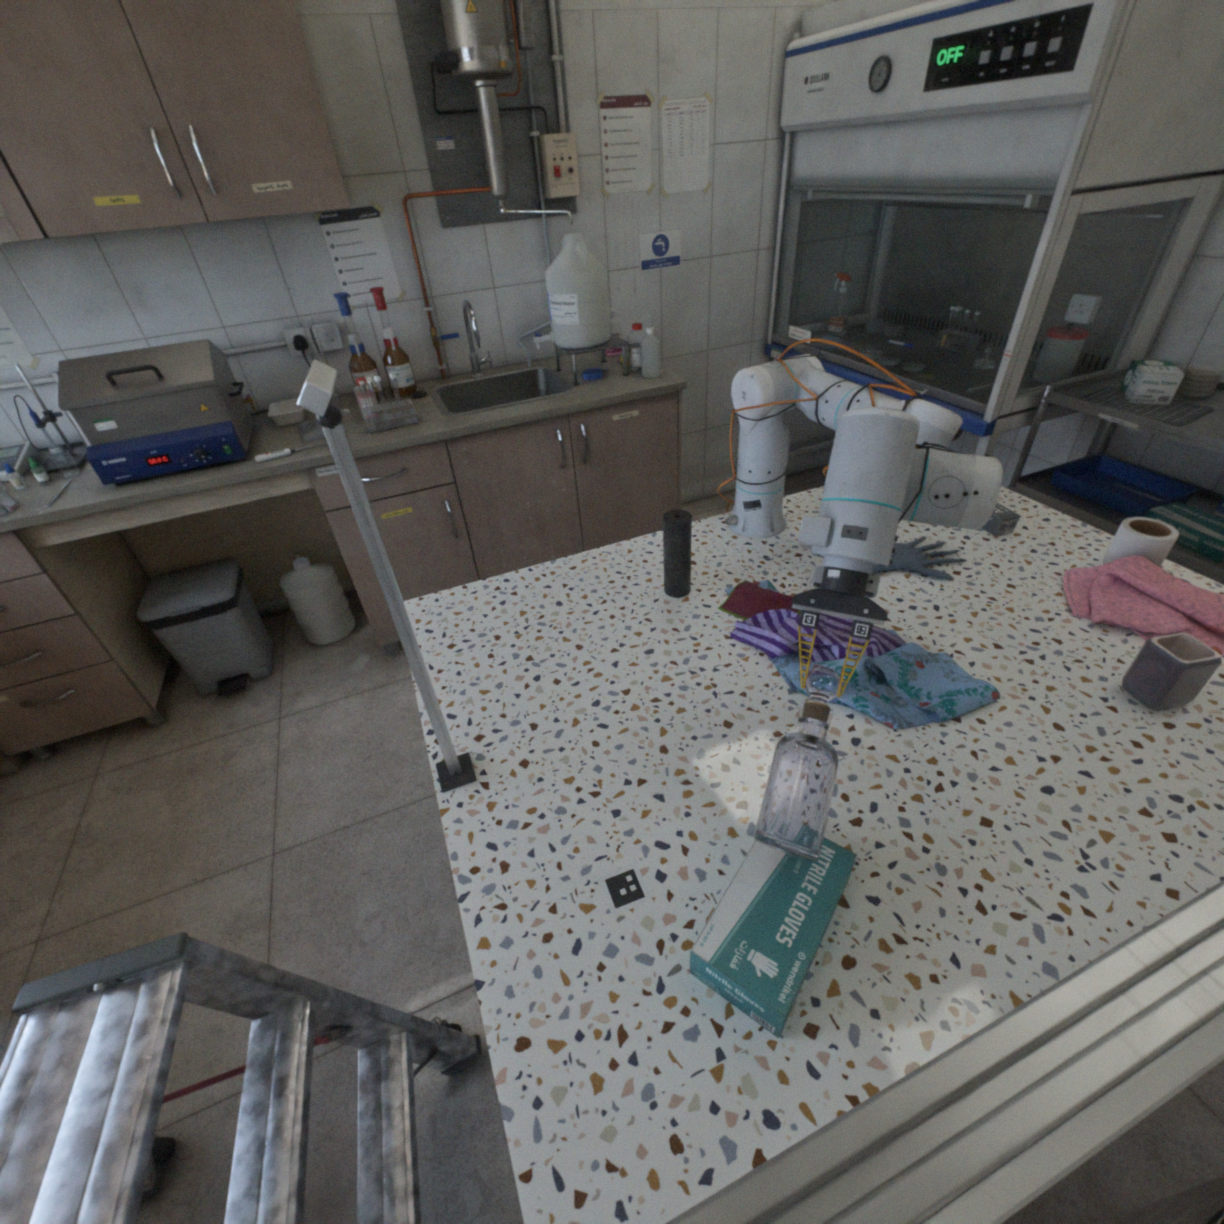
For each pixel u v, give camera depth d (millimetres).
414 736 2118
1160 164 1707
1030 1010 147
